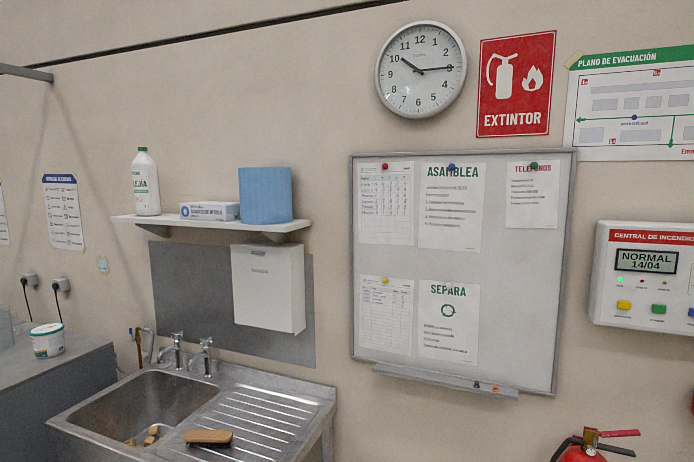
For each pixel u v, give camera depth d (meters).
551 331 1.197
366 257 1.402
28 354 1.728
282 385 1.645
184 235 1.749
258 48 1.452
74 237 2.058
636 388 1.142
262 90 1.474
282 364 1.647
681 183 1.025
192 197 1.695
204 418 1.462
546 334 1.205
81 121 1.896
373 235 1.377
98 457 1.339
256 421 1.442
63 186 2.027
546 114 1.119
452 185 1.243
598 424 1.198
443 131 1.240
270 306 1.483
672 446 1.130
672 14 0.978
